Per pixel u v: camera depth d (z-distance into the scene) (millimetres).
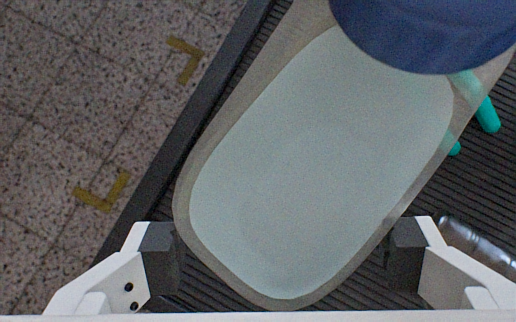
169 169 316
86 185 1331
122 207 1314
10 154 1355
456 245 287
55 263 1282
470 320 87
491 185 323
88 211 1313
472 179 324
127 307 123
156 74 1406
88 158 1349
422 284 126
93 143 1359
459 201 321
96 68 1414
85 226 1304
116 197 1320
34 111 1385
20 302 1259
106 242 305
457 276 113
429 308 304
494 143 329
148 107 1382
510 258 287
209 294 309
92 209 1314
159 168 316
